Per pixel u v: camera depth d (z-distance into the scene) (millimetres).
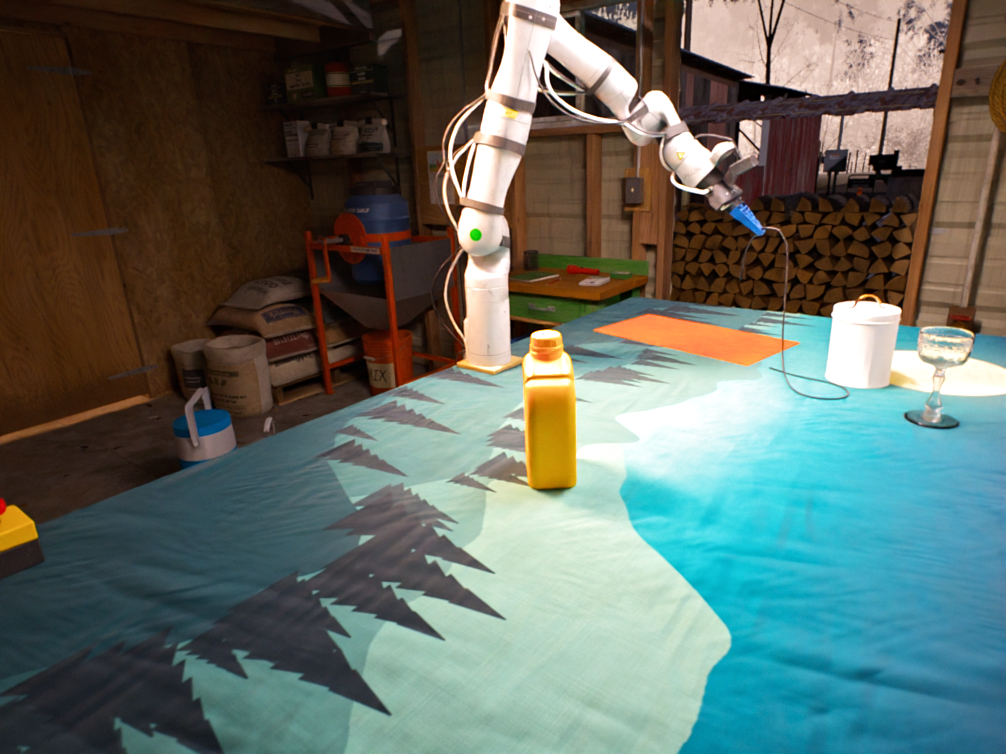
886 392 1169
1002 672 540
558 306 2867
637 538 746
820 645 576
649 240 2996
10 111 3176
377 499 854
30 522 725
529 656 574
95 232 3553
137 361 3842
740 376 1279
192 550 753
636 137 1277
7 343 3317
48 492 2812
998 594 634
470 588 668
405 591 667
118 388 3781
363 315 3674
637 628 604
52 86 3295
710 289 4549
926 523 757
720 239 4415
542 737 493
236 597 668
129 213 3680
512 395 1218
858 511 787
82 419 3644
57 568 729
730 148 1211
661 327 1662
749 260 4325
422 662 571
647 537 747
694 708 514
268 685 552
